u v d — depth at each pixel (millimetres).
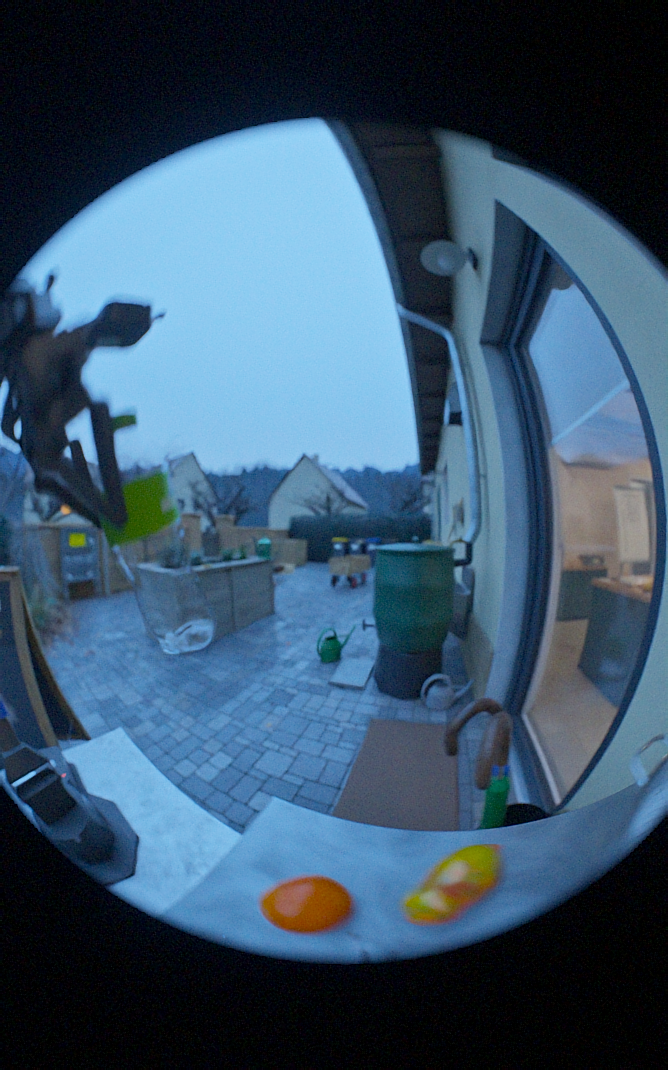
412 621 1382
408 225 709
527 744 711
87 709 742
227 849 134
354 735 1107
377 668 1672
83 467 114
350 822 148
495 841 86
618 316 126
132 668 1390
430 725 1131
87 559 2754
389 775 798
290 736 1076
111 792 136
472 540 1493
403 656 1463
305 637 2533
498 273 544
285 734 1089
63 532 2229
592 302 231
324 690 1565
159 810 158
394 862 91
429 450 5488
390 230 784
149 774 225
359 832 134
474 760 806
